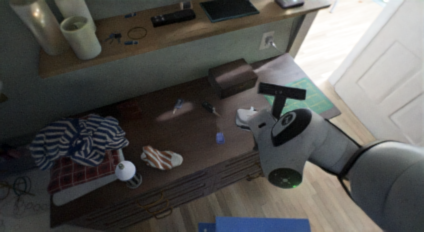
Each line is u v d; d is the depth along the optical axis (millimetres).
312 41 2694
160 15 716
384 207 212
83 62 614
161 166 874
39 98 905
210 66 1172
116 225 1172
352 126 1980
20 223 845
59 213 773
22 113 932
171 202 1230
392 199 205
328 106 1065
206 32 701
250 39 1122
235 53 1165
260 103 1073
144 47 655
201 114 1031
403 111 1621
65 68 603
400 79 1586
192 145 938
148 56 955
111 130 824
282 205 1580
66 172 792
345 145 433
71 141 744
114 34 681
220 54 1126
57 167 813
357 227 1498
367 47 1808
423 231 174
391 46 1596
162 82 1126
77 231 1033
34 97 891
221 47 1087
